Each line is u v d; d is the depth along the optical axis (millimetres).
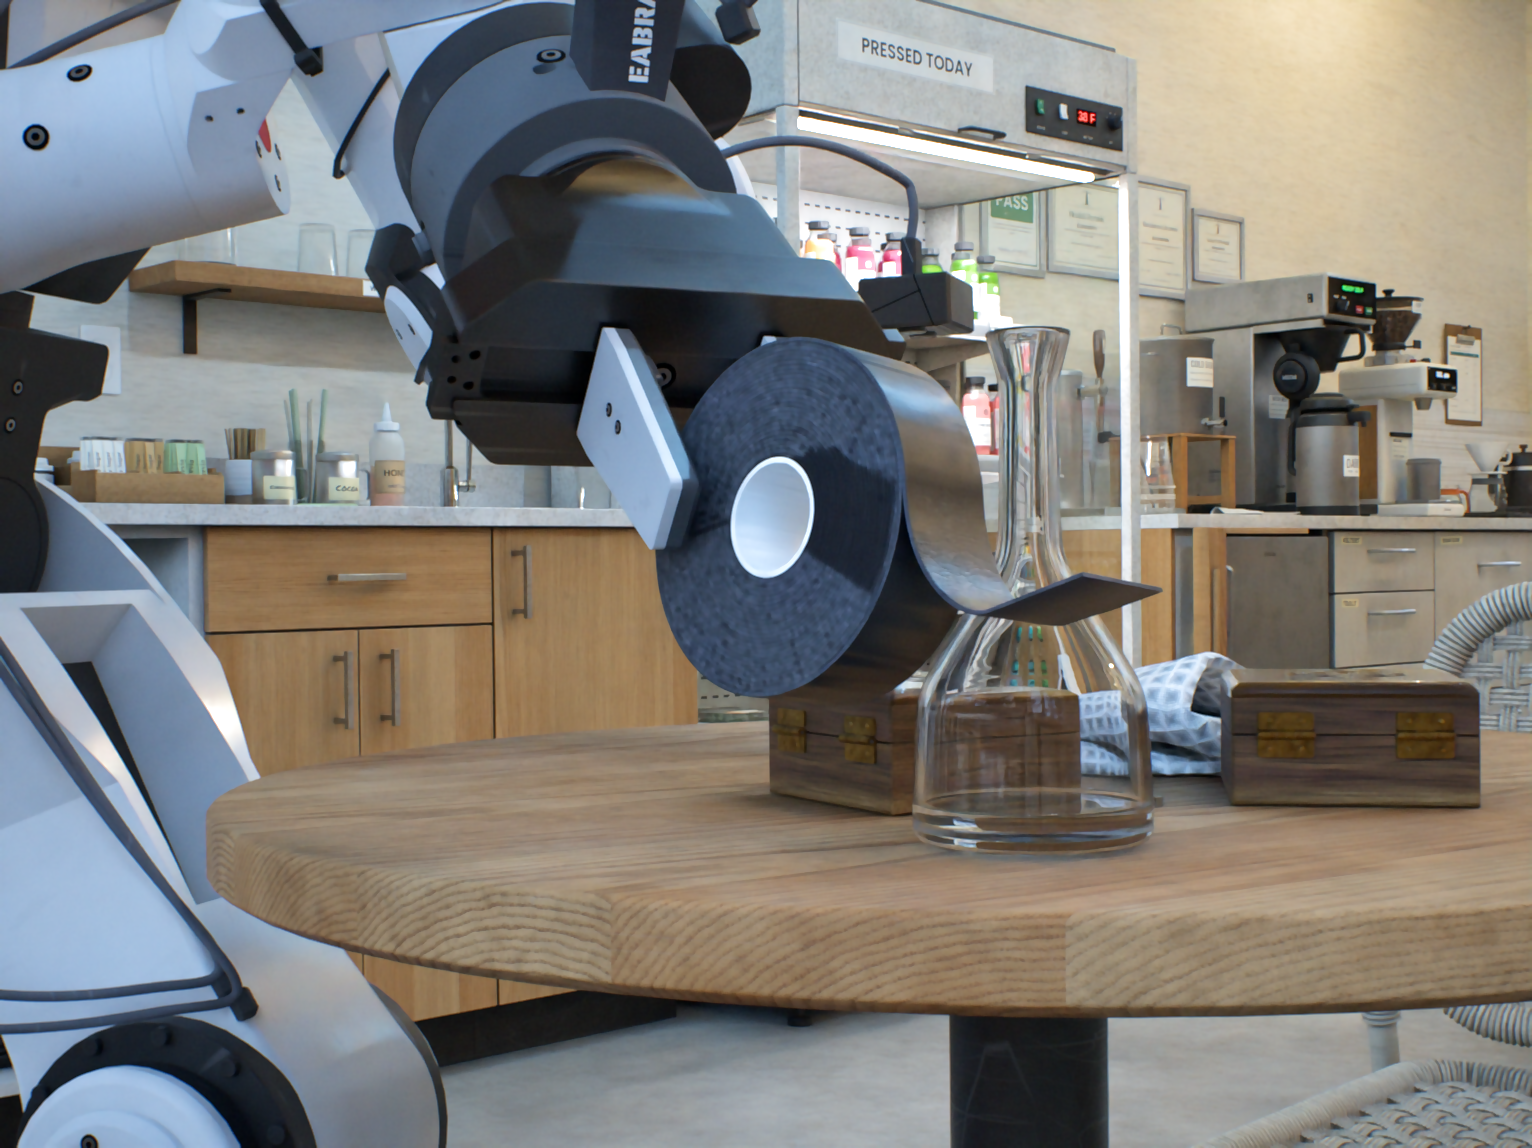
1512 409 6687
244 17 609
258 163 643
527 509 3310
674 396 535
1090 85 4048
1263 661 4589
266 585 3013
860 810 672
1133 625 4149
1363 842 585
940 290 878
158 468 3171
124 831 844
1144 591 408
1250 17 5660
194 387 3509
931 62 3731
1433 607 5097
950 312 878
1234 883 514
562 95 555
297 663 3049
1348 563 4829
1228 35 5588
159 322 3465
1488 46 6569
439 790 745
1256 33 5680
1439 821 629
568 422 521
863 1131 2908
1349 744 666
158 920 863
